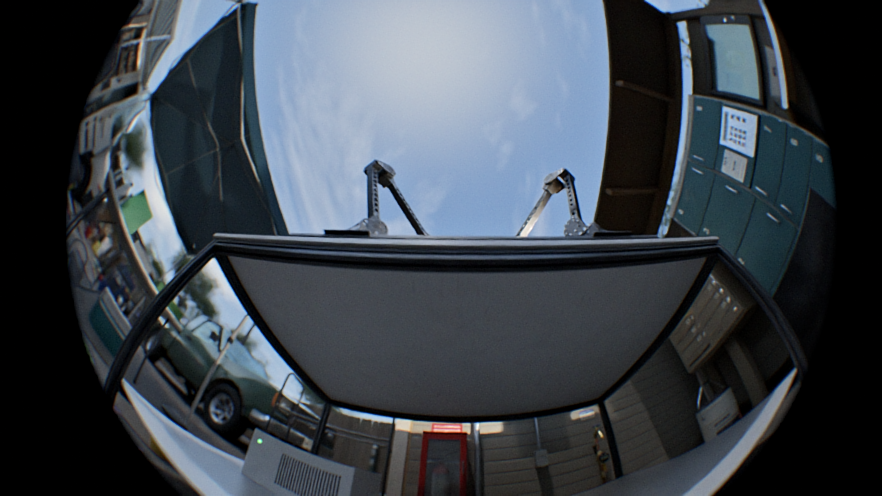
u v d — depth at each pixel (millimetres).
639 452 747
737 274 370
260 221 2482
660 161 1786
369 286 599
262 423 1366
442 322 657
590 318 653
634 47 1235
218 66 1459
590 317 651
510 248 528
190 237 2531
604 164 1760
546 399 1002
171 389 1063
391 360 785
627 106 1502
